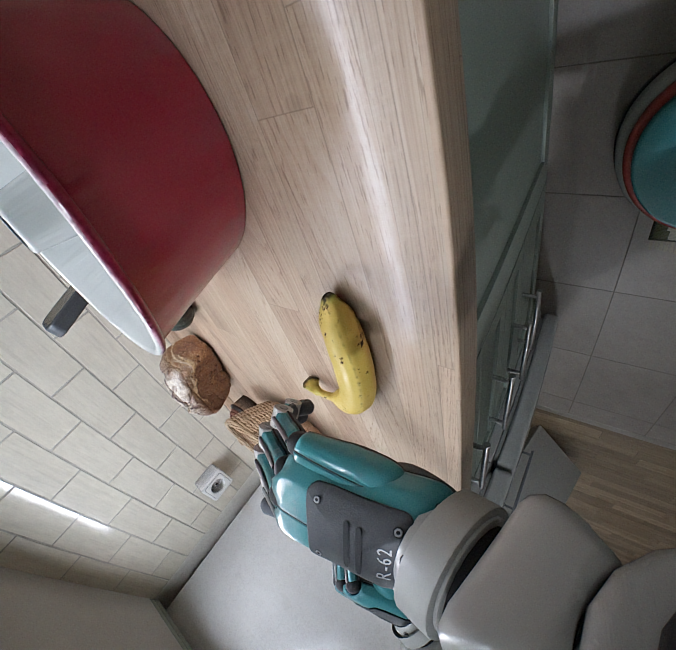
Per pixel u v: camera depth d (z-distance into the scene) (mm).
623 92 648
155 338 192
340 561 107
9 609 422
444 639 62
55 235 199
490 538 83
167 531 757
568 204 887
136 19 150
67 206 118
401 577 83
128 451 645
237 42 142
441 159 133
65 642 445
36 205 183
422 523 88
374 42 113
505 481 789
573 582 59
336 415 443
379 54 115
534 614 57
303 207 201
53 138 116
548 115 630
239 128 182
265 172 197
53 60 118
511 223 516
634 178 634
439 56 112
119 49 139
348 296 240
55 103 117
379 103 130
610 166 761
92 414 573
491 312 473
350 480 109
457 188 152
